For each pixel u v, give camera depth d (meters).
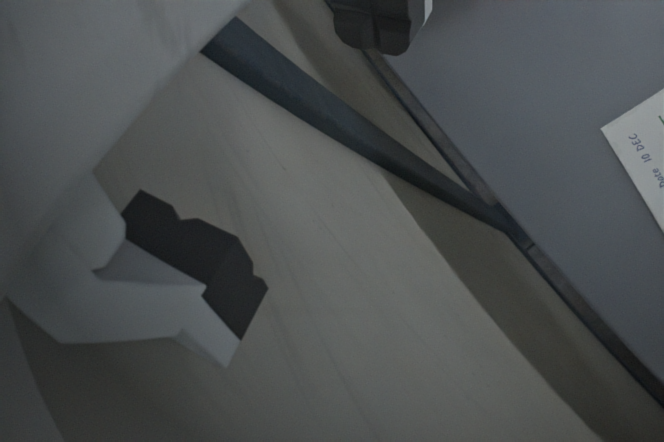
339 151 0.376
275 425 0.093
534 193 0.342
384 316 0.210
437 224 0.480
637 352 0.270
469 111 0.385
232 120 0.234
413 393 0.167
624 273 0.299
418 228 0.403
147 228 0.053
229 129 0.223
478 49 0.407
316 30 0.767
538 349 0.393
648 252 0.300
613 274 0.300
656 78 0.354
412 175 0.519
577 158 0.345
